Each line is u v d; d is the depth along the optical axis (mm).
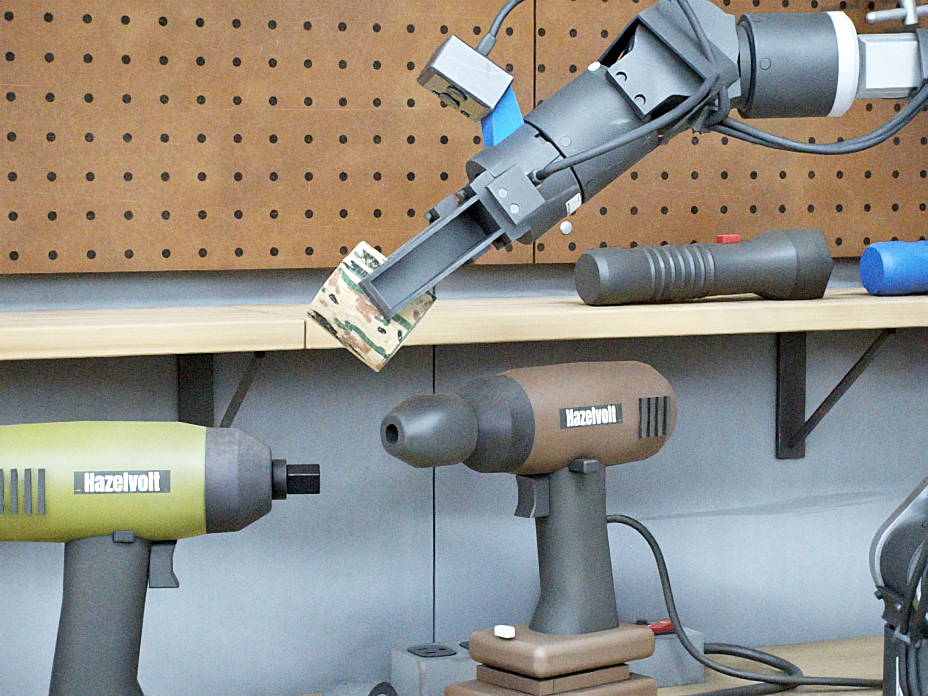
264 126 1527
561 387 1329
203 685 1565
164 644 1551
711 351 1716
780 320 1550
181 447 1197
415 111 1573
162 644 1550
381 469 1609
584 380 1344
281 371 1572
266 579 1579
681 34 1217
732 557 1737
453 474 1633
